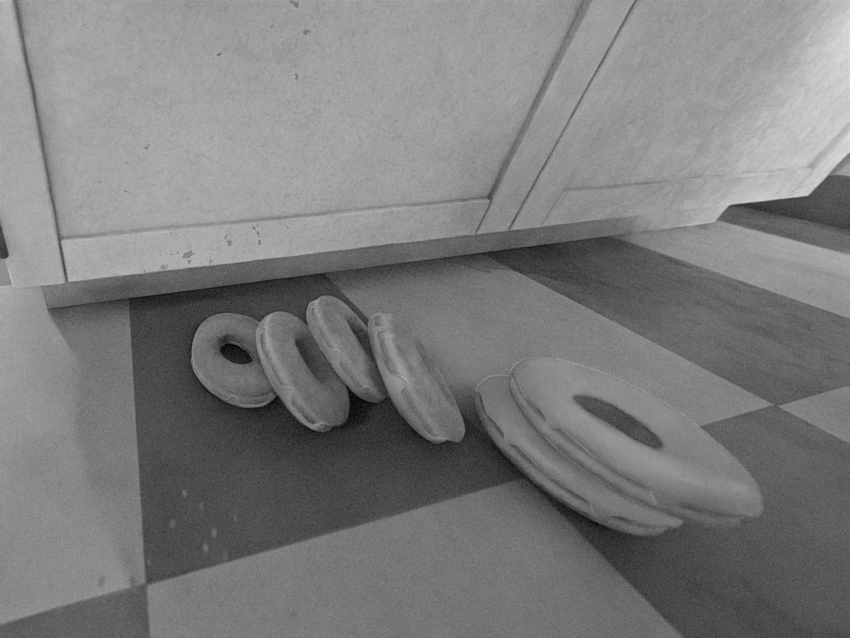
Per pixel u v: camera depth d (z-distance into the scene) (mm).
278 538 197
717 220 586
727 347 327
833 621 167
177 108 261
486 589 178
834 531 199
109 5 221
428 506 211
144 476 227
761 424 258
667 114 370
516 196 373
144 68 243
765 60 362
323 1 246
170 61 244
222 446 244
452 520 204
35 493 218
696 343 332
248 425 259
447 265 460
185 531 200
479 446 244
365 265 450
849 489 218
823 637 162
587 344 331
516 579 181
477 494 217
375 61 275
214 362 275
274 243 336
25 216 270
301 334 283
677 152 404
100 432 254
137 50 237
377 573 183
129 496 216
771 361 311
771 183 464
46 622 168
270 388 258
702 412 267
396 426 257
